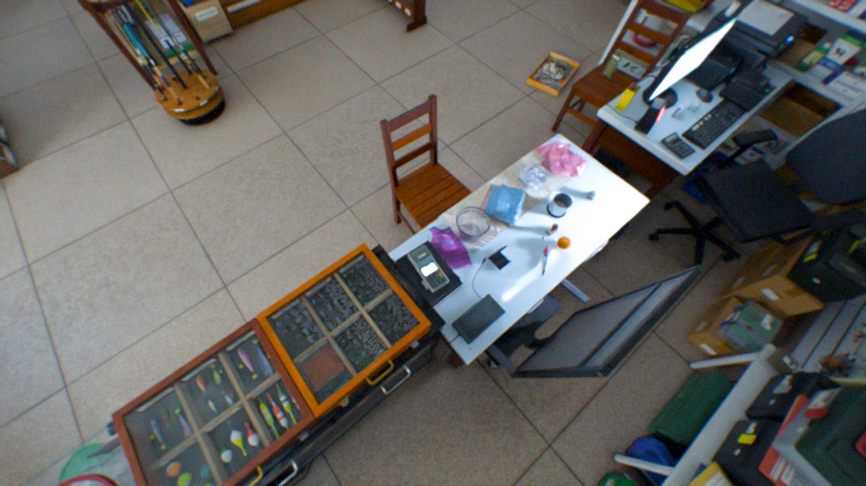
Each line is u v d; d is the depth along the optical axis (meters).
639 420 1.849
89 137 2.768
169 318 2.091
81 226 2.386
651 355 2.006
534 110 2.939
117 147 2.721
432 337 1.100
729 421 1.397
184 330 2.058
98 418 1.839
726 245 2.219
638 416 1.858
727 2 3.076
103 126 2.825
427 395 1.900
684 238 2.369
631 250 2.323
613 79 2.456
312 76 3.126
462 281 1.412
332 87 3.060
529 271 1.435
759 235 1.763
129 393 1.897
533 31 3.462
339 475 1.728
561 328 1.569
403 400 1.888
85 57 3.233
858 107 1.894
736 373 1.963
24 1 3.658
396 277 1.167
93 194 2.511
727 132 1.808
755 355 1.590
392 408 1.869
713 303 2.154
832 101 2.133
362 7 3.641
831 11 1.781
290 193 2.525
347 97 3.001
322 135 2.792
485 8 3.645
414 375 1.948
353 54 3.276
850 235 1.720
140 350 2.003
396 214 2.281
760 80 1.796
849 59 1.960
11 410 1.855
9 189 2.528
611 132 2.014
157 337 2.038
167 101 2.659
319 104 2.959
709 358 2.000
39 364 1.964
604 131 2.047
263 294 2.165
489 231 1.514
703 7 2.295
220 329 2.062
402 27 3.481
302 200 2.497
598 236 1.514
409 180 2.029
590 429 1.828
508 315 1.348
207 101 2.689
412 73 3.153
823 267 1.644
